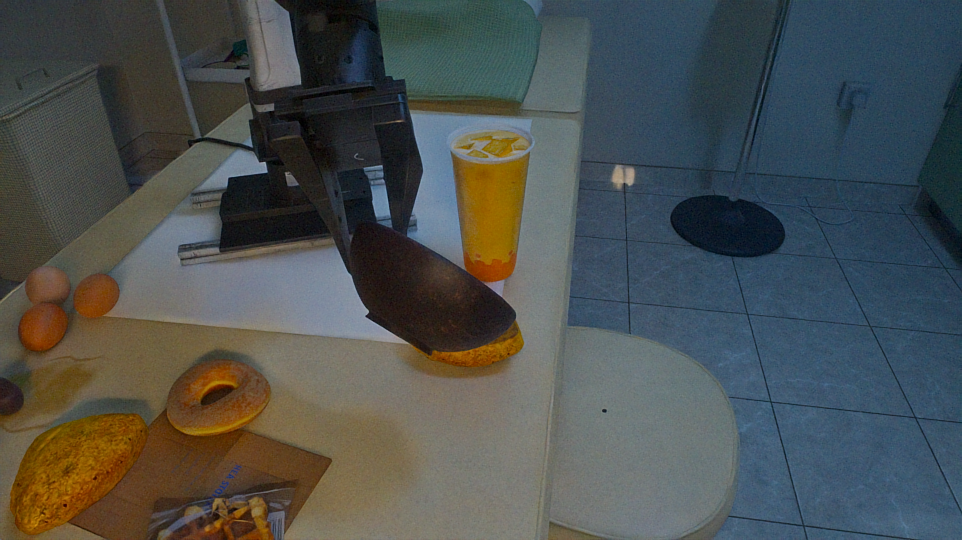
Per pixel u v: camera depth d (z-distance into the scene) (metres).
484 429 0.569
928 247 2.029
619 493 0.721
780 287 1.860
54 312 0.647
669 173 2.341
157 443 0.551
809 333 1.693
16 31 1.976
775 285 1.868
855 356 1.618
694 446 0.775
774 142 2.212
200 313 0.701
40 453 0.498
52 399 0.596
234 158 1.023
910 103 2.055
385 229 0.388
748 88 2.119
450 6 1.468
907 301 1.802
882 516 1.243
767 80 1.822
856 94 2.013
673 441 0.778
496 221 0.686
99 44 2.332
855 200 2.277
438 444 0.555
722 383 1.546
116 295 0.696
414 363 0.637
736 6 1.977
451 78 1.261
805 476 1.323
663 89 2.170
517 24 1.487
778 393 1.517
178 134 2.605
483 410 0.587
